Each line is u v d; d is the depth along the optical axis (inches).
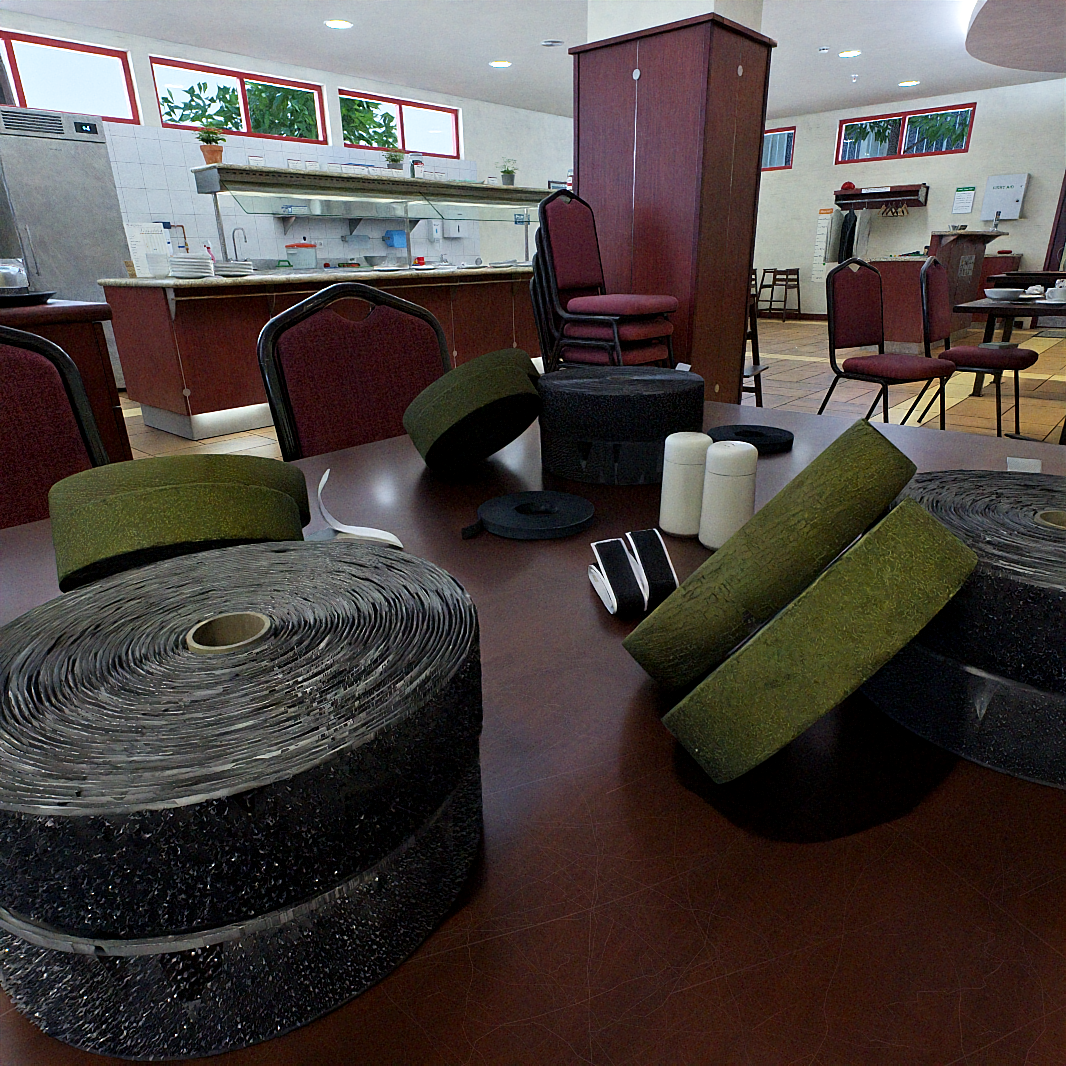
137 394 176.82
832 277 142.81
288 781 7.85
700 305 139.41
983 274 352.56
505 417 30.61
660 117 131.22
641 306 121.33
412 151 329.80
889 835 11.99
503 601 20.38
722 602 12.19
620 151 138.44
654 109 131.54
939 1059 8.66
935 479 17.41
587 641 18.18
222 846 7.87
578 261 133.67
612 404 29.06
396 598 11.97
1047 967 9.74
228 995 8.49
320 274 172.10
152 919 8.12
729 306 148.02
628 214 141.16
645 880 11.22
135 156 245.55
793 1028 9.04
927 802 12.69
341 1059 8.79
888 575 10.01
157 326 157.65
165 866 7.79
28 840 7.63
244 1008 8.64
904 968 9.77
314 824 8.31
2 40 216.38
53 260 208.18
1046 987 9.48
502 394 28.65
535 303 134.17
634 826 12.28
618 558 20.26
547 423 31.33
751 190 143.81
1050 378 224.01
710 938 10.25
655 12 128.97
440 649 10.36
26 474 39.26
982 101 346.66
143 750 8.20
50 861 7.66
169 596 11.98
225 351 163.65
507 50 264.10
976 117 349.94
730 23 123.45
